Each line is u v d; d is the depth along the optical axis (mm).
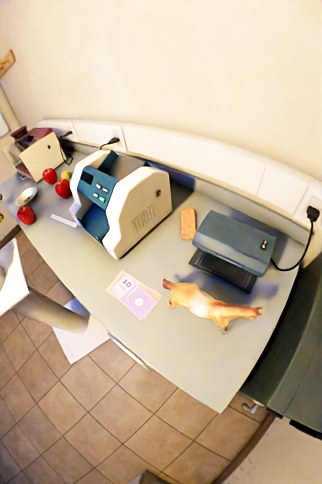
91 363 1159
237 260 409
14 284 608
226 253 420
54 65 576
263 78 276
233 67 295
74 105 749
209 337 414
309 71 199
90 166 532
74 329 1162
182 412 909
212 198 668
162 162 719
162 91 462
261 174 429
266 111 333
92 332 1283
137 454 747
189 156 549
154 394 1003
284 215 513
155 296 492
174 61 360
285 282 457
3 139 1376
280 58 217
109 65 467
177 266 535
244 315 303
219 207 640
